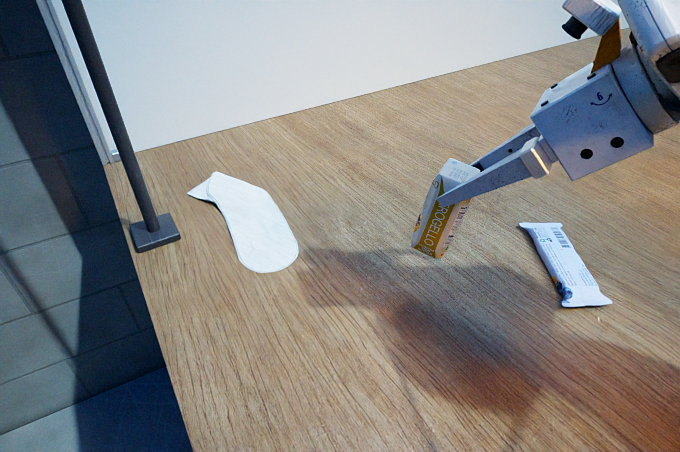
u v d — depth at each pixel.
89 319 1.195
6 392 1.198
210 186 0.741
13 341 1.121
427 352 0.493
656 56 0.252
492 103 0.994
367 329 0.518
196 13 0.760
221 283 0.576
